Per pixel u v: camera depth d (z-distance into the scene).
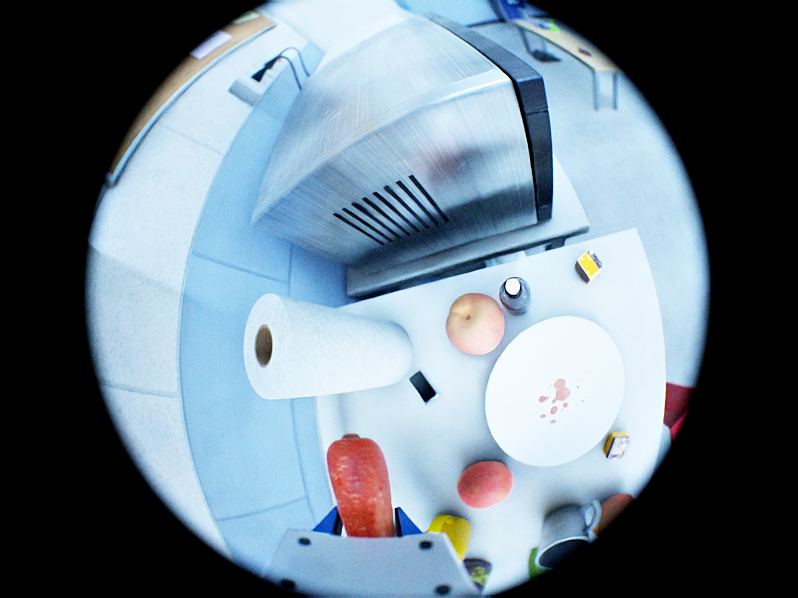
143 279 0.179
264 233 0.392
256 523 0.194
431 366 0.365
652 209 0.711
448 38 0.178
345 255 0.419
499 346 0.318
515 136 0.187
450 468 0.306
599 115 0.912
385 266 0.482
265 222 0.290
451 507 0.281
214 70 0.241
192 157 0.250
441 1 1.348
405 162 0.227
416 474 0.330
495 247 0.399
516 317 0.314
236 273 0.329
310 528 0.268
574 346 0.254
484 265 0.964
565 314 0.276
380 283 0.511
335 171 0.228
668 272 0.633
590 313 0.255
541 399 0.264
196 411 0.211
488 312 0.272
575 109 1.028
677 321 0.558
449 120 0.175
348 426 0.420
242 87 0.303
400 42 0.234
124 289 0.148
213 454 0.204
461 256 0.430
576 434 0.217
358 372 0.274
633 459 0.145
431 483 0.312
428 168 0.238
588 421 0.214
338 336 0.251
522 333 0.288
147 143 0.155
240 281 0.334
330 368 0.234
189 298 0.247
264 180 0.304
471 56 0.150
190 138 0.239
